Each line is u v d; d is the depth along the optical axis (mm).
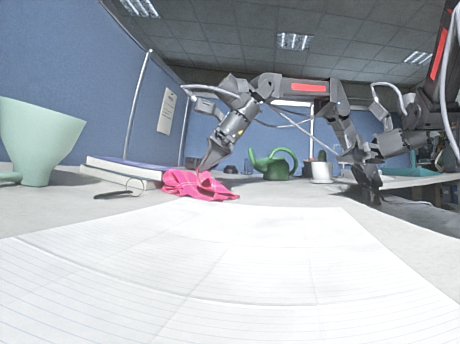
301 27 3317
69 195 167
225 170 1024
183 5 2698
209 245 162
